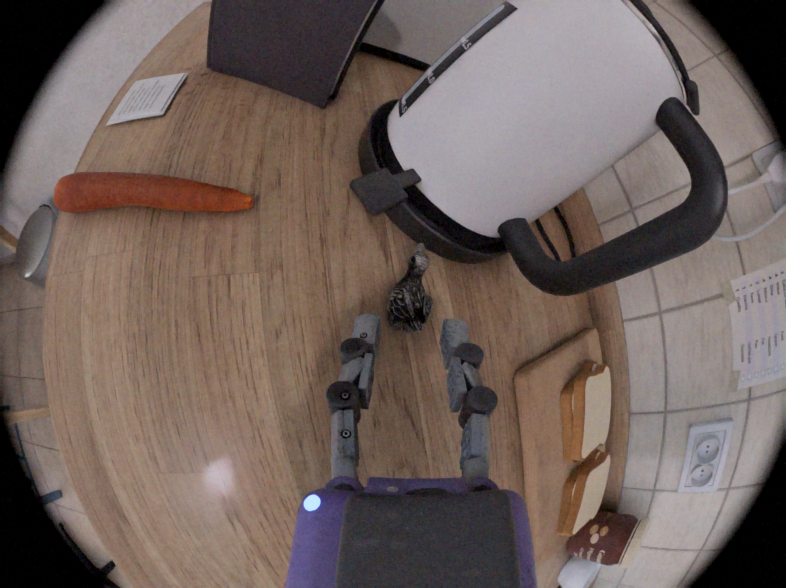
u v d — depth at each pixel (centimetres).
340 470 7.3
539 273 15.0
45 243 23.1
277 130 16.5
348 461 7.5
